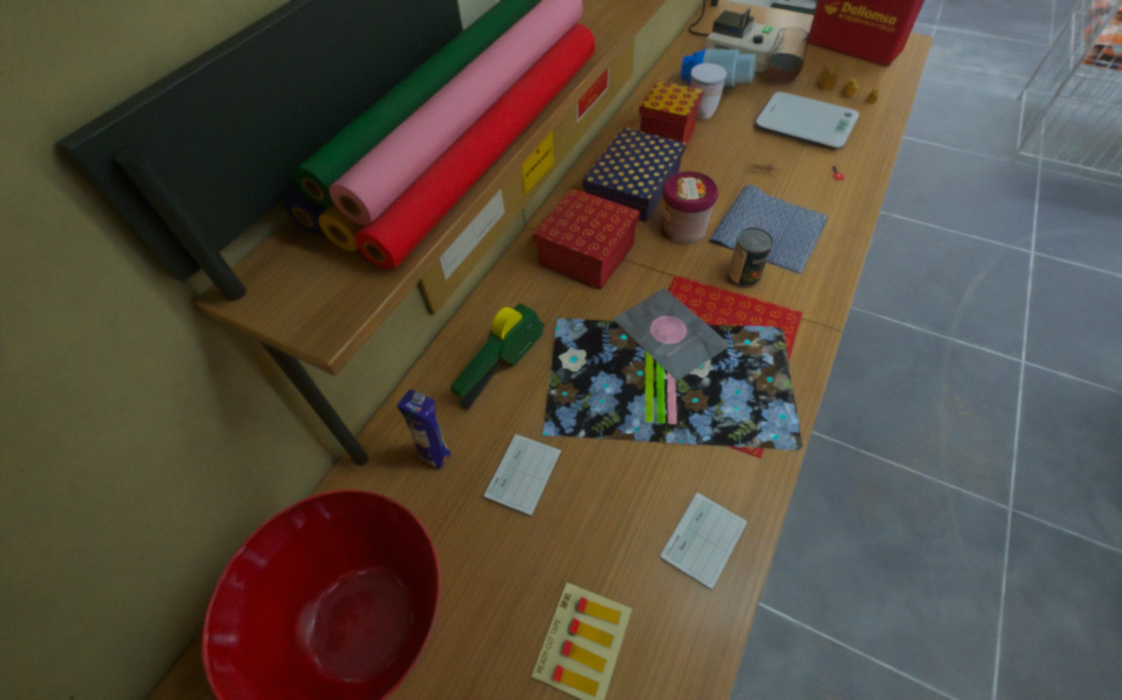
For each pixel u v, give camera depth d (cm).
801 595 165.9
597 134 149.6
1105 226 246.5
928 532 174.8
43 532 58.1
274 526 77.2
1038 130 287.1
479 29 77.3
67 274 51.7
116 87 50.0
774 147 142.8
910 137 288.2
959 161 275.7
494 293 118.5
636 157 131.5
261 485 84.0
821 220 126.7
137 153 49.1
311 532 81.4
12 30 42.8
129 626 71.8
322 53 64.4
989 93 307.4
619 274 120.1
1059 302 223.7
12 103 44.2
